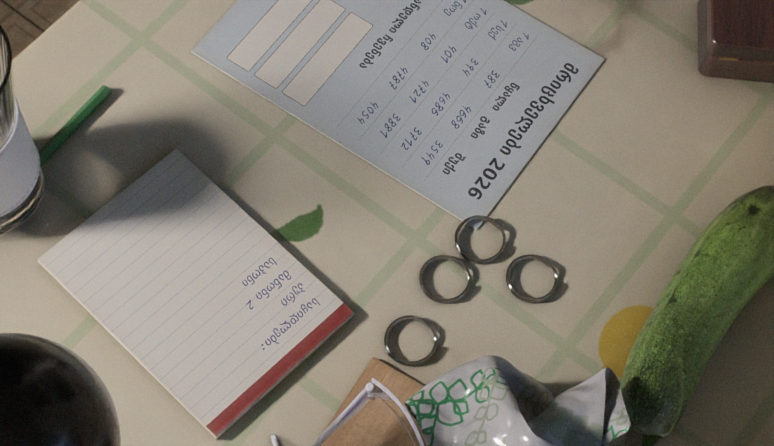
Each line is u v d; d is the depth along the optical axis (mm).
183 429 827
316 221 889
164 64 934
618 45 958
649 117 934
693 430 842
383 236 887
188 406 826
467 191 902
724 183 916
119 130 911
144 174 891
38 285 861
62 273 859
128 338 843
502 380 785
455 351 856
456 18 959
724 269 840
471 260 879
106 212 878
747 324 873
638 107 937
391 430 829
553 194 906
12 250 870
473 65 944
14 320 851
